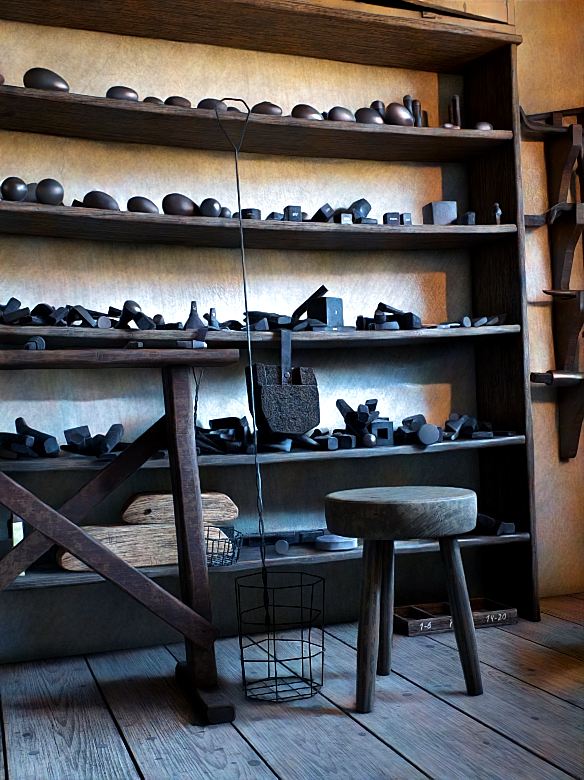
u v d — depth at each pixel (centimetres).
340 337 222.7
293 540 236.3
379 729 161.9
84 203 208.1
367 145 239.9
